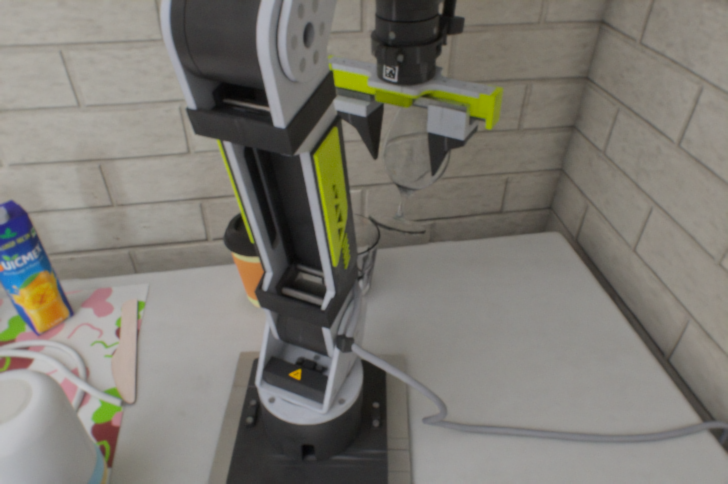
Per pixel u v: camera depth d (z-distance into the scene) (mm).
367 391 544
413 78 488
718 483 497
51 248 778
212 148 726
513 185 854
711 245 563
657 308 657
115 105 668
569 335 638
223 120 277
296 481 470
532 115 780
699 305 588
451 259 745
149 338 627
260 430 508
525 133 797
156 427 536
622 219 708
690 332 605
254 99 326
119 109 671
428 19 462
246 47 238
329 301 395
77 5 593
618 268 728
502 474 502
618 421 547
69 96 651
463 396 569
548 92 761
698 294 588
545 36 709
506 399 567
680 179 598
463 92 483
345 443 487
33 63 621
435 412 553
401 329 643
